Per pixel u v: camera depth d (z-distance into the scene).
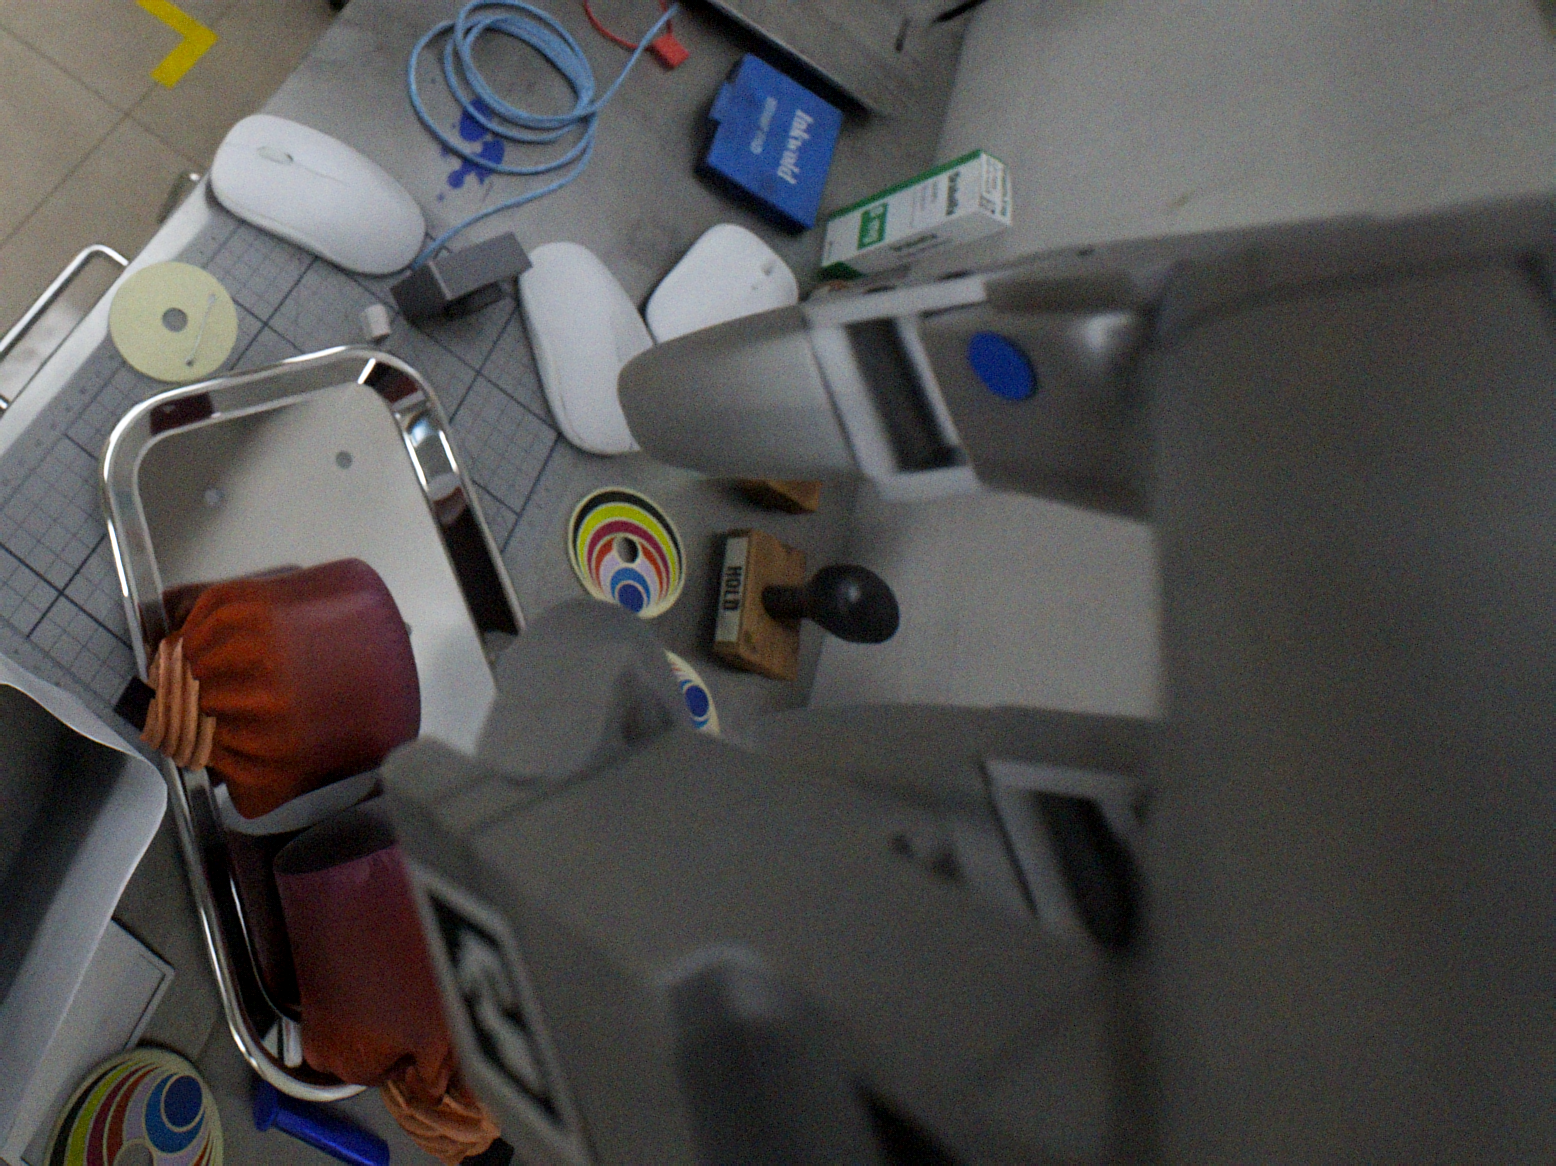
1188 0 0.516
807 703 0.416
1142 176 0.462
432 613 0.385
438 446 0.406
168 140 1.504
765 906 0.054
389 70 0.519
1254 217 0.395
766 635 0.402
